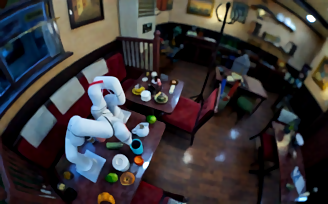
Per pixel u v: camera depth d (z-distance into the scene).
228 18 2.350
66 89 0.897
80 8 0.697
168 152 1.465
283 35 1.855
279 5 1.376
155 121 0.991
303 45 1.609
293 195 0.458
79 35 0.867
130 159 0.779
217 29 2.696
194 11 2.549
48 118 0.705
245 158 1.409
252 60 2.662
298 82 2.189
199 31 2.930
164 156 1.422
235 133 1.724
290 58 2.123
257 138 1.655
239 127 1.812
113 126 0.589
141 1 1.128
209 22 2.640
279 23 1.712
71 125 0.441
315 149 0.807
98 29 1.068
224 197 1.042
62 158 0.815
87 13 0.806
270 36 1.946
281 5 1.335
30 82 0.468
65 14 0.595
